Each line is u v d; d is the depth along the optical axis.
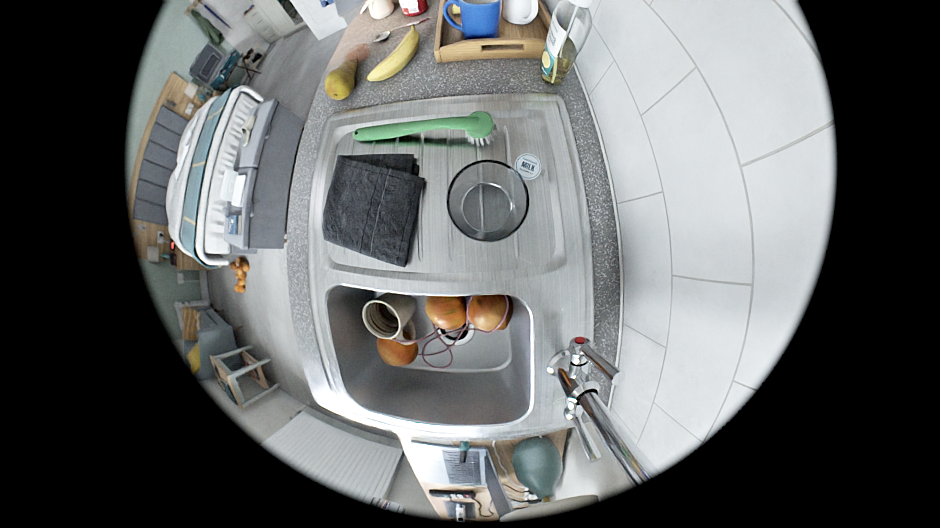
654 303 0.151
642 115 0.195
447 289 0.229
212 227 0.554
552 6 0.389
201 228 0.452
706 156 0.108
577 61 0.338
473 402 0.201
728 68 0.070
